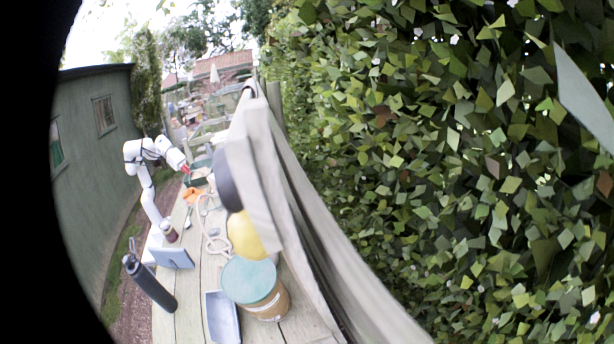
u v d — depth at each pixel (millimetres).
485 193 421
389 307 191
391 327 166
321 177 1617
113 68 1028
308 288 267
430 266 544
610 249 170
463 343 556
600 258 300
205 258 503
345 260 260
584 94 102
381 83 616
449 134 464
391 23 622
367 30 552
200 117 6092
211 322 279
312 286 269
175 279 375
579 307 195
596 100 95
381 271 1186
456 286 460
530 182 475
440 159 645
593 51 159
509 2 219
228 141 147
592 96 98
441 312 629
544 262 294
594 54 151
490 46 439
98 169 818
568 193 256
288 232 217
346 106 691
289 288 472
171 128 2923
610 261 146
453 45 385
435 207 799
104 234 647
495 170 398
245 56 11025
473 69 373
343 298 430
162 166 2618
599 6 96
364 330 346
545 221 316
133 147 494
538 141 396
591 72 184
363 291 214
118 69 1213
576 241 251
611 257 147
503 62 300
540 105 249
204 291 382
